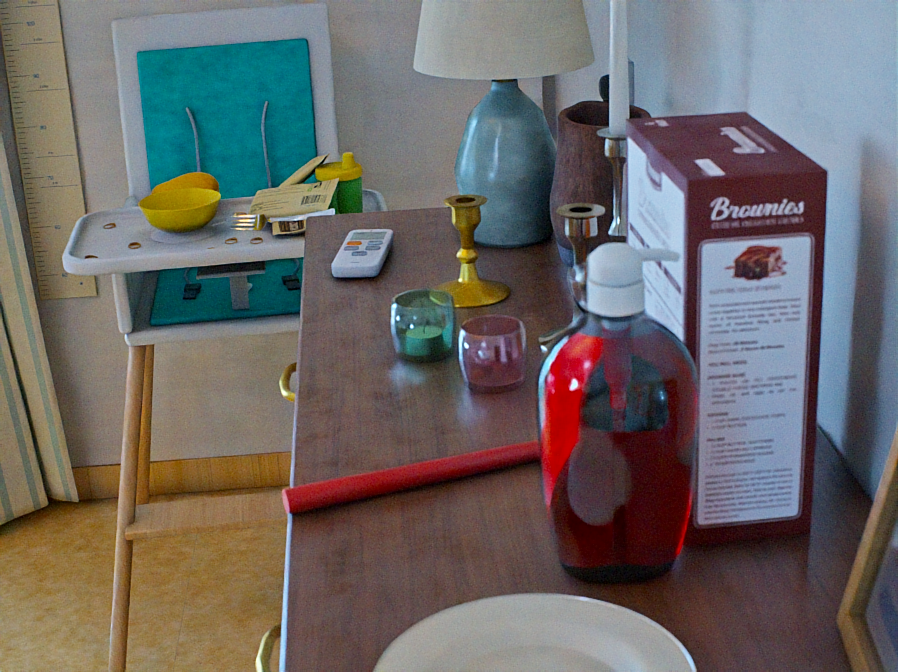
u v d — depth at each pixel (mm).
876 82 1047
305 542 1092
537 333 1485
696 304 988
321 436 1272
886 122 1034
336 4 2664
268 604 2561
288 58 2497
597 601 948
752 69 1378
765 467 1040
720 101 1511
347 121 2746
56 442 2835
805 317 1000
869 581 914
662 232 1041
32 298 2708
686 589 1002
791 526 1061
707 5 1531
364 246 1735
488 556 1060
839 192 1152
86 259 2010
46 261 2784
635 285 940
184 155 2515
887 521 898
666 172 1013
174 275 2506
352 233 1789
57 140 2700
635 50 1944
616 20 1442
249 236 2124
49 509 2945
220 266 2086
